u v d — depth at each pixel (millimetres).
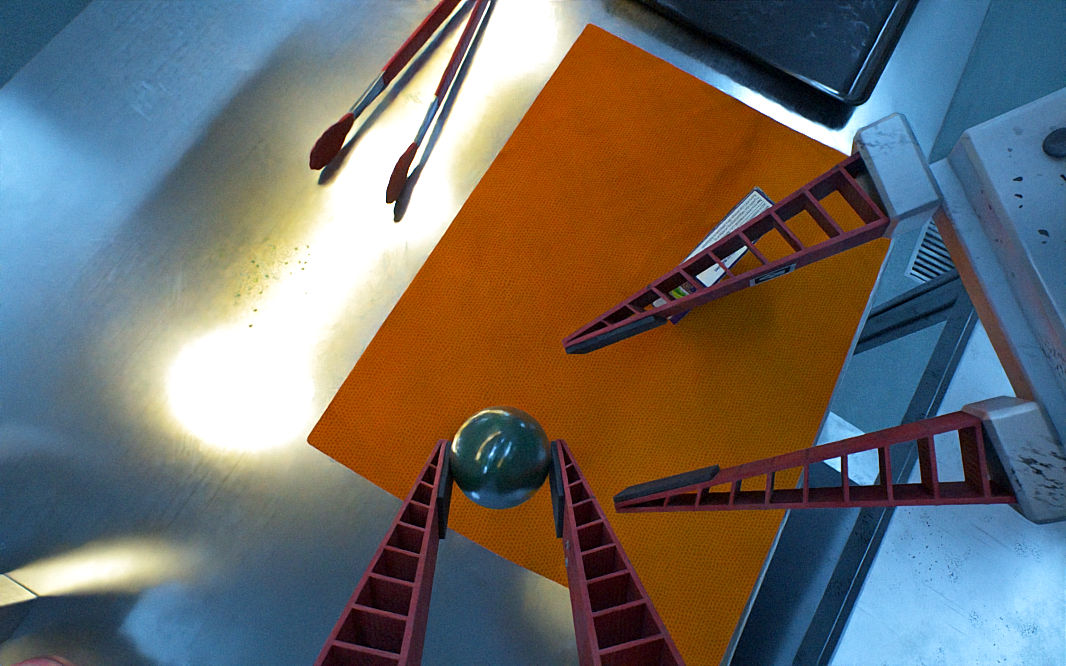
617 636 133
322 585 364
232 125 451
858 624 481
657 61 495
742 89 494
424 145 457
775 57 501
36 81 450
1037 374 130
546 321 422
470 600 367
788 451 407
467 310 420
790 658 922
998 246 131
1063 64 1639
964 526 510
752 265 446
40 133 437
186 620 353
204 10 479
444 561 372
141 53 463
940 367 583
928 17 531
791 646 927
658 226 450
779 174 471
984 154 125
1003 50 1638
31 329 396
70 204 423
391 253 430
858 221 464
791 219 460
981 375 552
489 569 373
